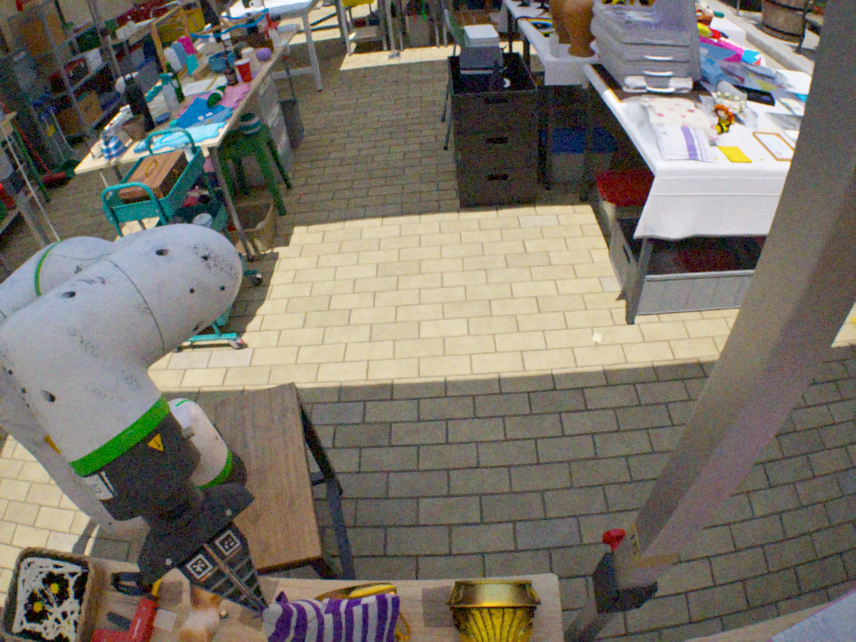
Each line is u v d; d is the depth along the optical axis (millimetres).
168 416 420
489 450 1775
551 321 2158
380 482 1734
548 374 1971
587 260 2399
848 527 1328
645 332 2057
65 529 1665
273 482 1125
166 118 2281
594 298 2224
